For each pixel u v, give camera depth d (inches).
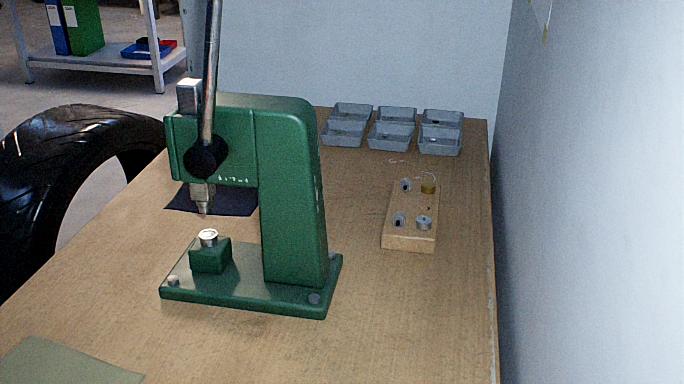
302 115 22.96
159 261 29.51
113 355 24.00
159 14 206.05
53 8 137.73
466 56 45.60
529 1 32.34
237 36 48.31
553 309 18.46
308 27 46.84
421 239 29.78
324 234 26.52
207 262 27.15
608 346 12.58
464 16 44.21
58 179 52.84
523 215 26.90
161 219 32.87
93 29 144.80
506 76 41.93
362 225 32.47
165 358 23.88
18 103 133.05
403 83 47.57
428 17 44.74
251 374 23.17
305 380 22.93
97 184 101.05
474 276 28.62
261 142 23.43
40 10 210.07
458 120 44.66
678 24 10.44
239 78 50.06
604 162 14.32
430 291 27.62
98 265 29.19
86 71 152.55
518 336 24.86
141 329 25.31
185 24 48.03
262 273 27.57
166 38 179.80
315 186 24.56
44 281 28.08
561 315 17.28
